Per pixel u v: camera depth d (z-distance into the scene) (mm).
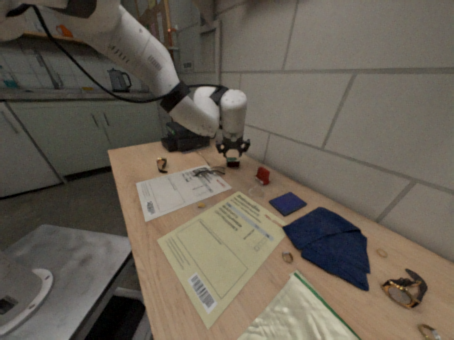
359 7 345
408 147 351
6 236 1090
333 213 406
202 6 643
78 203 1403
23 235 1104
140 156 727
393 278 312
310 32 430
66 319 285
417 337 238
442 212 341
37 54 1318
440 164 323
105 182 1697
